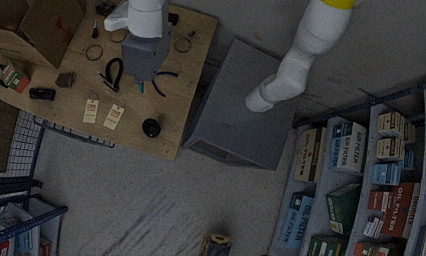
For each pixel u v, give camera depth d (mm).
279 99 683
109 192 1491
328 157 1332
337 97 1293
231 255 1593
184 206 1586
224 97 859
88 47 738
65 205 1401
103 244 1415
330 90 1238
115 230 1454
